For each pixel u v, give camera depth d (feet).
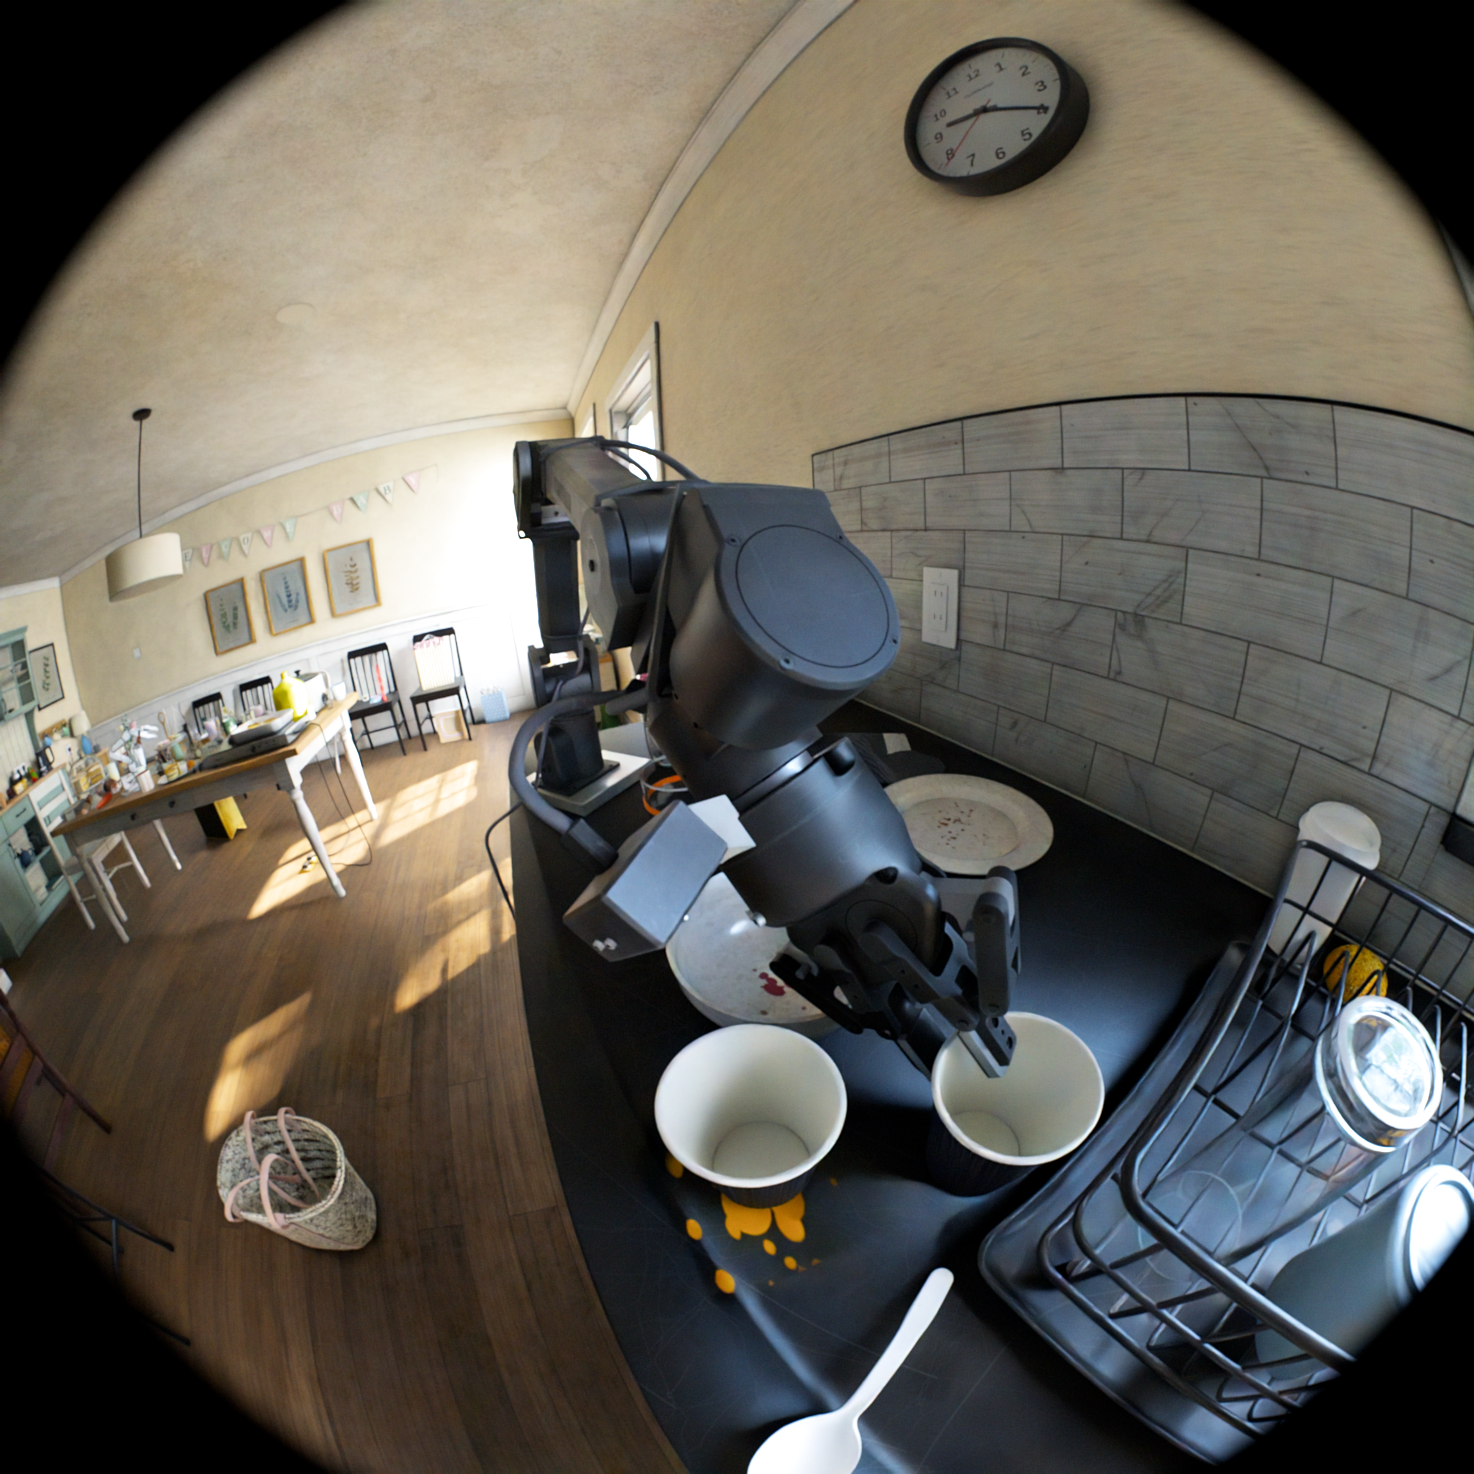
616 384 6.472
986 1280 0.396
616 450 1.133
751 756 0.582
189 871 5.413
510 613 12.445
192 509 6.427
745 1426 0.224
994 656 2.017
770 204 2.251
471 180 2.180
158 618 6.671
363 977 4.226
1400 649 0.562
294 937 4.579
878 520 2.454
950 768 2.099
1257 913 0.995
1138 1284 0.281
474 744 11.145
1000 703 2.046
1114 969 0.981
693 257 3.432
